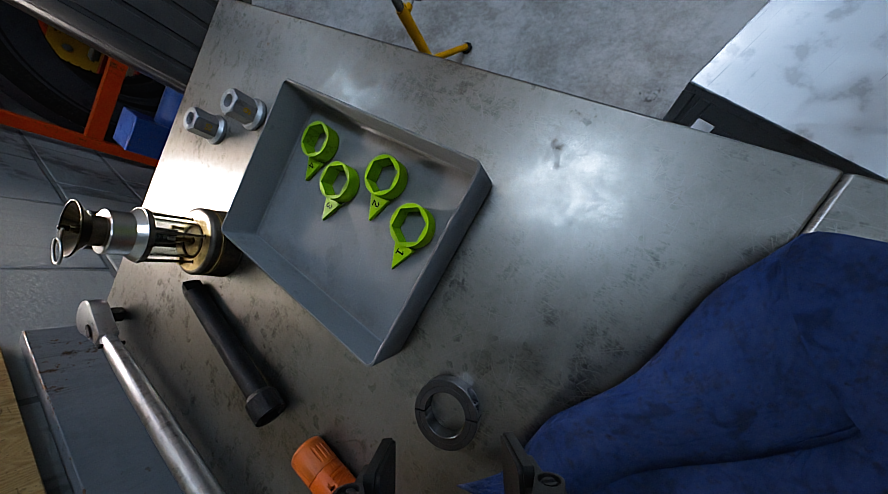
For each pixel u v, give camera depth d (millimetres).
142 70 587
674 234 189
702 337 159
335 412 290
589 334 204
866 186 156
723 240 179
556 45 1108
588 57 1058
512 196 234
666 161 194
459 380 235
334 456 274
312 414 301
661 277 190
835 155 298
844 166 299
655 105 962
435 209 258
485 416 229
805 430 154
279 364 327
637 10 1005
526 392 218
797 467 157
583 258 210
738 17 891
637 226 198
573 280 211
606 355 199
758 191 174
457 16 1293
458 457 236
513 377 223
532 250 224
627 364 194
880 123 286
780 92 318
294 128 325
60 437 360
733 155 180
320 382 300
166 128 898
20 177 842
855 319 152
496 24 1214
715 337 157
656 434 164
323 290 303
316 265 311
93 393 417
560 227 217
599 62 1041
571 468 183
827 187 162
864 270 151
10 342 449
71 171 1024
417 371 256
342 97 318
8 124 1043
